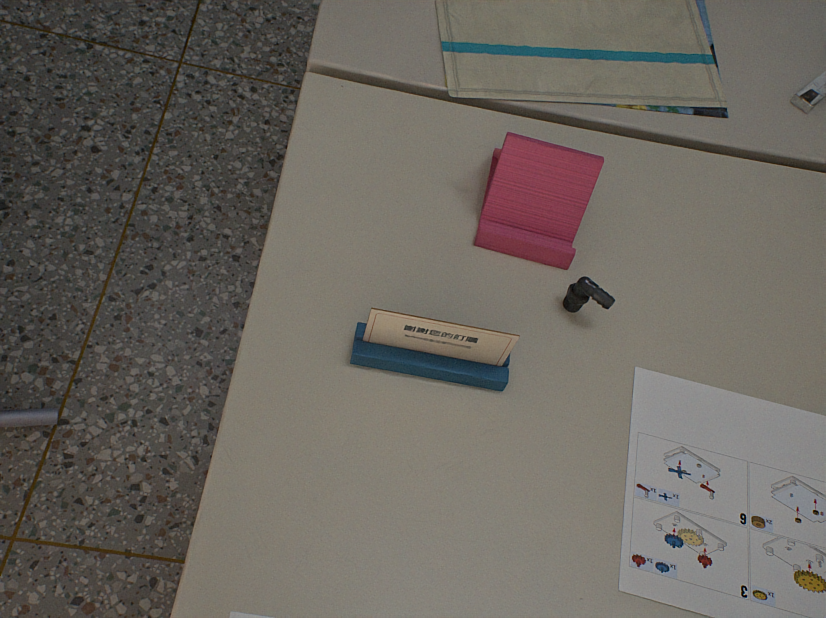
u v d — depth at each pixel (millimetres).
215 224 1556
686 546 557
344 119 685
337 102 692
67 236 1497
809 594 554
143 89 1675
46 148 1576
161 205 1557
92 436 1339
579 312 632
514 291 632
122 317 1441
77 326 1421
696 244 679
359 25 736
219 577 505
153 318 1448
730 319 649
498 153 647
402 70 719
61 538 1263
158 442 1349
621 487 571
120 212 1537
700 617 539
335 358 583
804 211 711
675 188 703
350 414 565
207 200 1578
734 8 817
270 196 1604
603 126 732
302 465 544
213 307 1475
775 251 687
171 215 1550
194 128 1651
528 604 525
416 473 553
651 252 668
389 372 584
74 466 1313
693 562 553
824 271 684
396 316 543
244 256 1533
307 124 676
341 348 587
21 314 1417
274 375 570
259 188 1608
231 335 1455
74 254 1483
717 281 664
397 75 716
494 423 578
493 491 555
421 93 723
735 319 650
